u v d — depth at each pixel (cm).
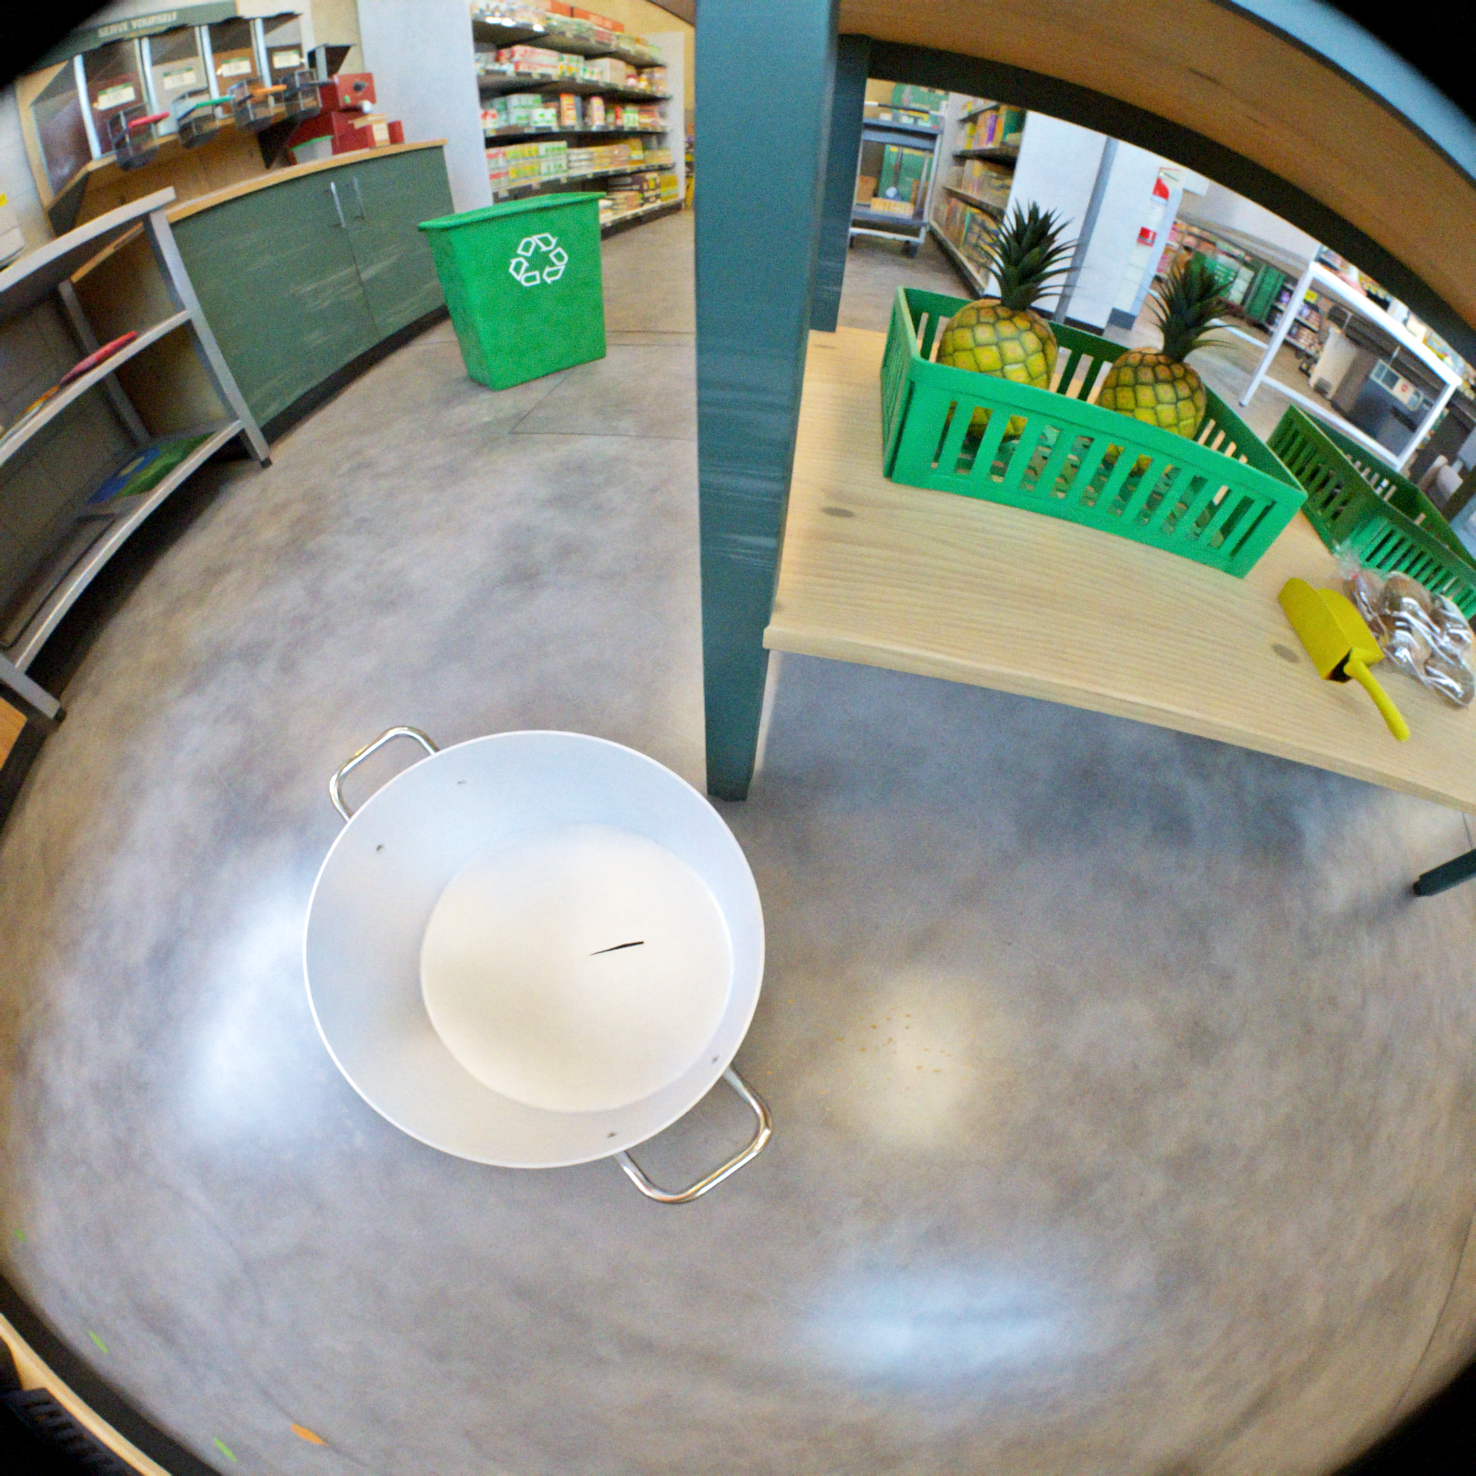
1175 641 38.0
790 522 42.6
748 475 26.6
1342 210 19.1
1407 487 50.4
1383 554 44.2
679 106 239.1
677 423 109.5
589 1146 34.3
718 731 50.5
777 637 37.7
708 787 61.9
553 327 114.0
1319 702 35.7
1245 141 18.1
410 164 98.2
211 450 90.1
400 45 66.9
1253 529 41.0
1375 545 43.9
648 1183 31.4
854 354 63.0
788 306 18.2
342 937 42.5
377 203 98.6
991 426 38.9
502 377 118.1
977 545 42.2
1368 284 166.6
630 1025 52.5
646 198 268.8
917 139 169.2
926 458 42.9
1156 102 20.1
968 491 44.9
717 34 7.8
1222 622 39.7
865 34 25.1
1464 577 37.9
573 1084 49.1
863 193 447.4
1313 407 146.1
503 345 110.5
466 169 130.5
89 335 62.1
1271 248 106.9
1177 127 24.0
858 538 41.8
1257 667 37.2
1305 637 38.8
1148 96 19.4
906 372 37.7
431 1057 45.8
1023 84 27.4
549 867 60.8
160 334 61.1
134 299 60.6
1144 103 22.0
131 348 56.1
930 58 27.5
